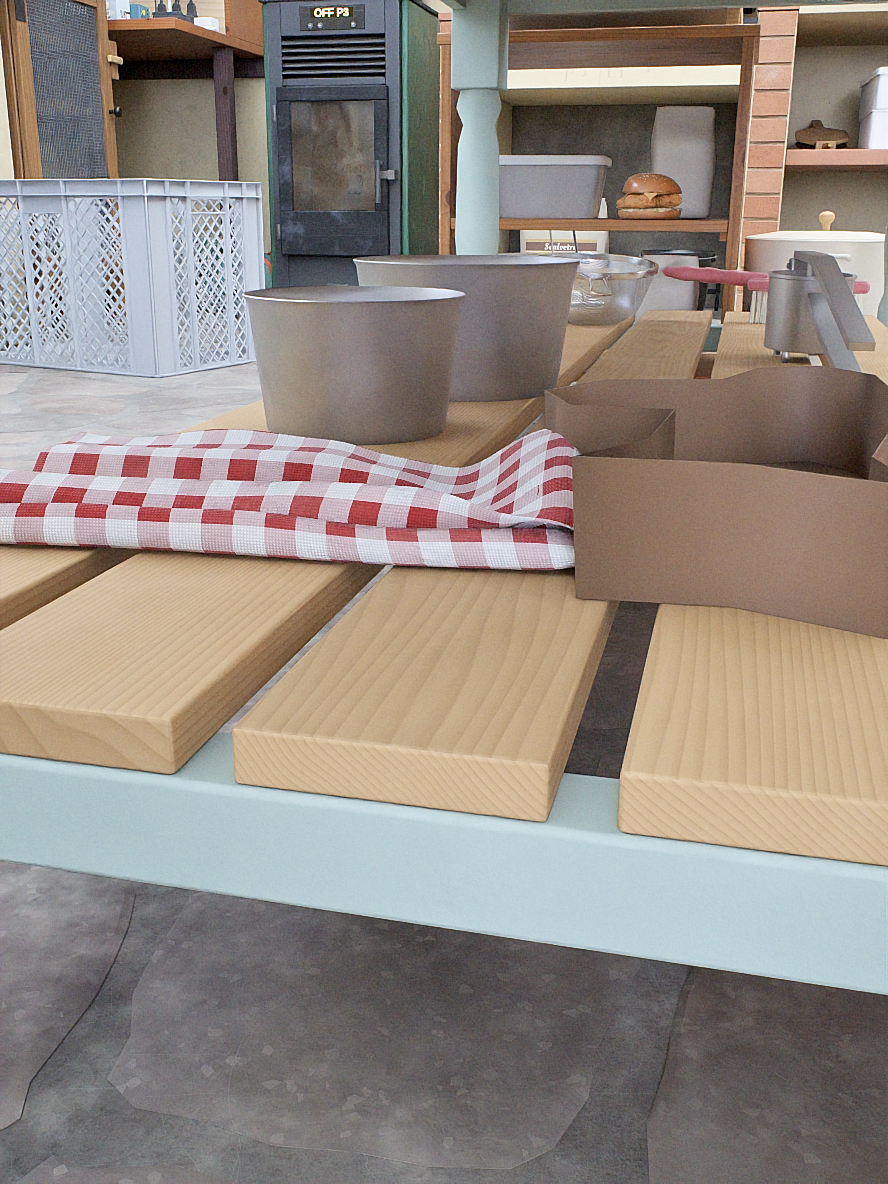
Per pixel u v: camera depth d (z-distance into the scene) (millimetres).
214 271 2612
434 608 472
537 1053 511
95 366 2582
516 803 347
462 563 515
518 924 357
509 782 346
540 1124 471
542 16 1959
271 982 556
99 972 563
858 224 3747
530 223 1985
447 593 491
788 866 330
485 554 513
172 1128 470
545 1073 499
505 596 487
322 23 3435
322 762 359
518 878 352
